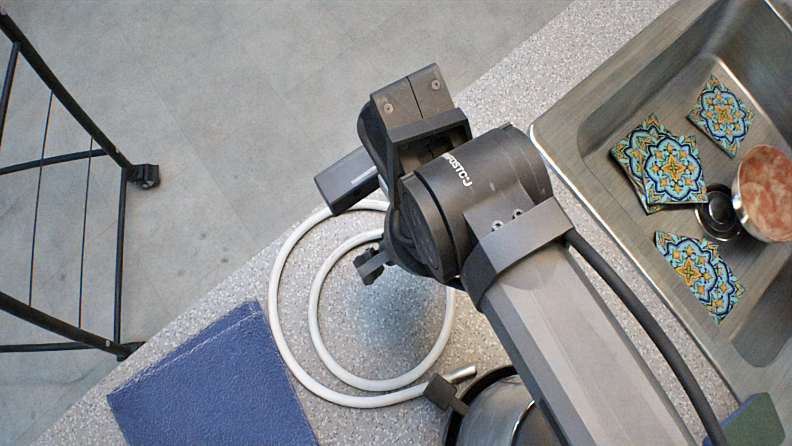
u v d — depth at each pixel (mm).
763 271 826
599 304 251
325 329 621
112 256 1579
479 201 273
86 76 1754
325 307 628
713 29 879
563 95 713
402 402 600
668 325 628
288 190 1647
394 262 466
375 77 1762
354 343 617
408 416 596
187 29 1806
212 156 1674
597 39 738
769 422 561
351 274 640
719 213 848
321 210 652
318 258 645
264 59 1775
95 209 1620
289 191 1646
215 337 603
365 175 458
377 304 630
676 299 634
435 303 632
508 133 295
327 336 619
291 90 1744
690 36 797
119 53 1779
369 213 662
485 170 276
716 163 877
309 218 649
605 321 245
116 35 1800
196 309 626
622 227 659
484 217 269
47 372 1476
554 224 256
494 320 269
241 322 609
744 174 853
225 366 596
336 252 636
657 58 745
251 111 1720
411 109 336
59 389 1464
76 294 1545
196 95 1734
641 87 804
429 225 272
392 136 323
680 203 856
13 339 1498
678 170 849
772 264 829
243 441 575
